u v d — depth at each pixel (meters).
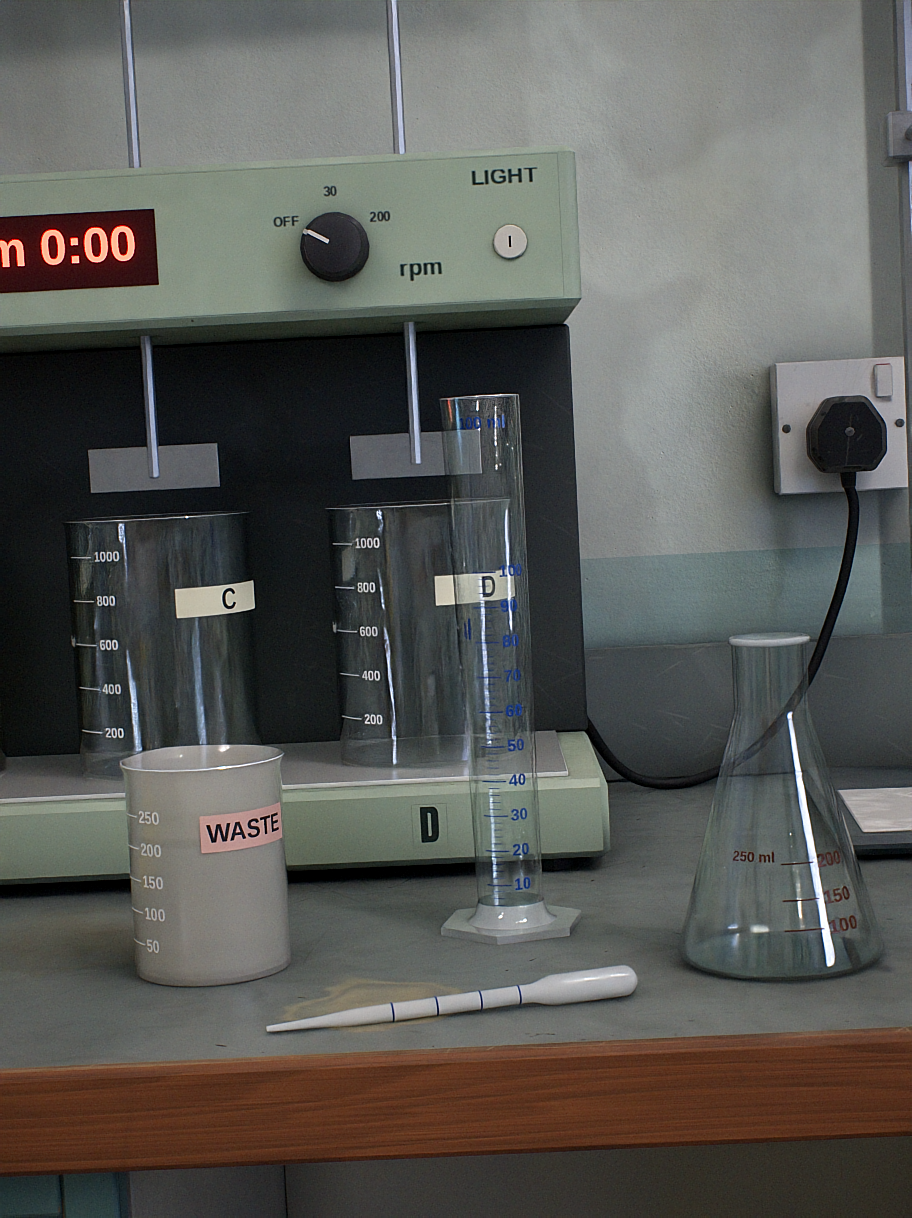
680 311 1.326
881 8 1.309
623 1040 0.750
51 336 1.091
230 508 1.220
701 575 1.340
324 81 1.317
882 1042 0.740
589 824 1.051
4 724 1.233
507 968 0.867
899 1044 0.740
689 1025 0.768
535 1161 1.322
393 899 1.015
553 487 1.217
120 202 1.058
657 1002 0.802
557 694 1.227
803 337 1.326
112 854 1.055
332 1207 1.326
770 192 1.319
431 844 1.052
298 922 0.975
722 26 1.311
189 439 1.217
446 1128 0.745
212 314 1.062
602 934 0.919
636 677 1.328
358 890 1.040
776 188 1.319
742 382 1.329
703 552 1.338
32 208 1.059
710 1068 0.742
